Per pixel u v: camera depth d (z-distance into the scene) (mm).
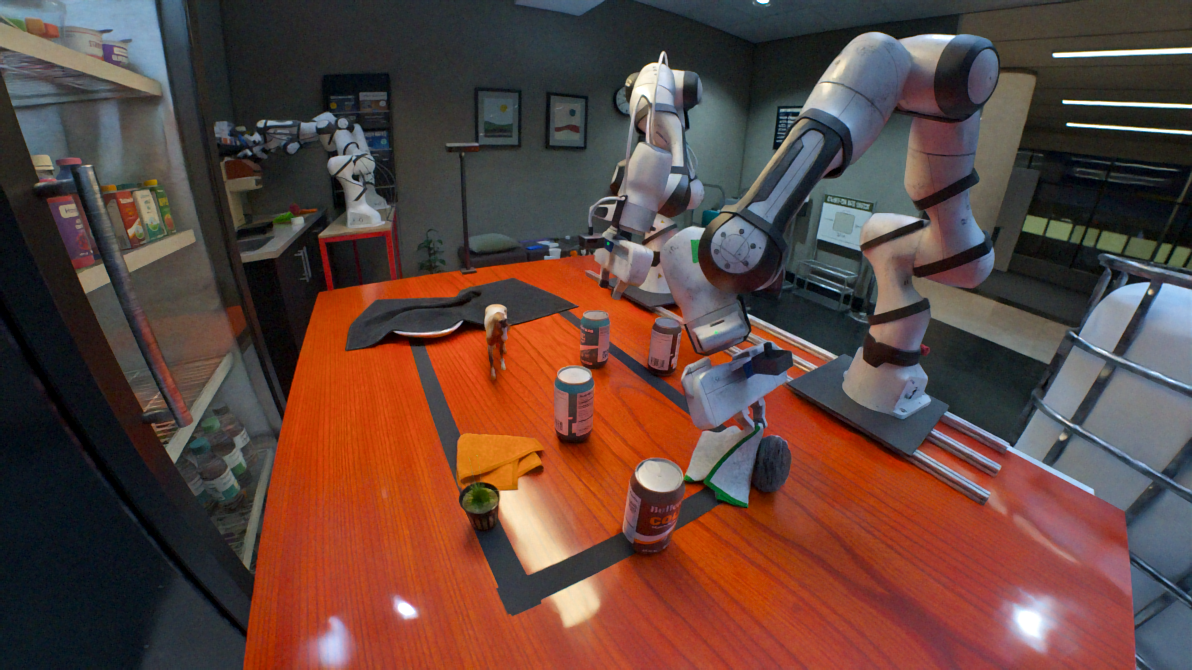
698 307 545
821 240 3916
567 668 323
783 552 448
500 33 2788
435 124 2876
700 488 559
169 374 372
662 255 577
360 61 2396
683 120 1072
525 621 367
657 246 1249
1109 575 337
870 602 369
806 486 555
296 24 2072
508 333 1030
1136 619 514
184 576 425
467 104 2928
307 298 1827
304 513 458
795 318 3349
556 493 545
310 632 318
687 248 548
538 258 3276
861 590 385
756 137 4351
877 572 405
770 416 728
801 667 313
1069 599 322
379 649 317
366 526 457
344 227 1895
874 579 396
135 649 411
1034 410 880
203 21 1596
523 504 522
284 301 1405
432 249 3031
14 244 223
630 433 678
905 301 624
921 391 714
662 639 352
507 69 2950
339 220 2146
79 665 367
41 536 301
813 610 370
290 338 1469
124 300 314
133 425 346
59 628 338
